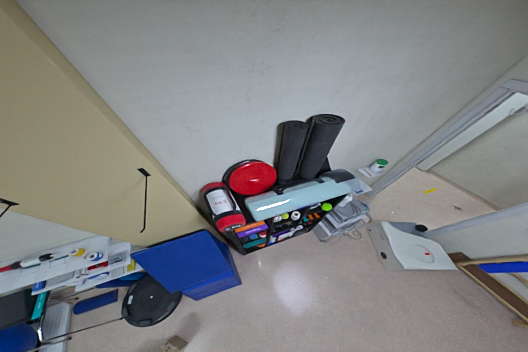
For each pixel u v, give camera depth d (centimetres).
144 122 66.8
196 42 51.8
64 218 82.1
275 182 134.3
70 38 42.8
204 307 190.5
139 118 64.9
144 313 171.3
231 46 55.7
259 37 56.2
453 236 207.2
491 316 185.5
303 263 223.0
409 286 205.0
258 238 168.9
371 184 278.7
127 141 60.0
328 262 223.9
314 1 53.2
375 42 71.8
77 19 40.7
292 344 170.0
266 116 85.1
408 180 328.1
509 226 161.0
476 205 287.7
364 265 221.4
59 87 42.1
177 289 161.7
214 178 114.4
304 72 72.2
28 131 47.5
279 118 89.2
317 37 62.3
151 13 43.9
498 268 172.6
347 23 61.8
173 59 53.4
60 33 41.6
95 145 57.3
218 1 46.2
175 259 147.7
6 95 40.1
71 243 120.4
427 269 192.2
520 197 251.2
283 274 213.9
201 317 184.5
